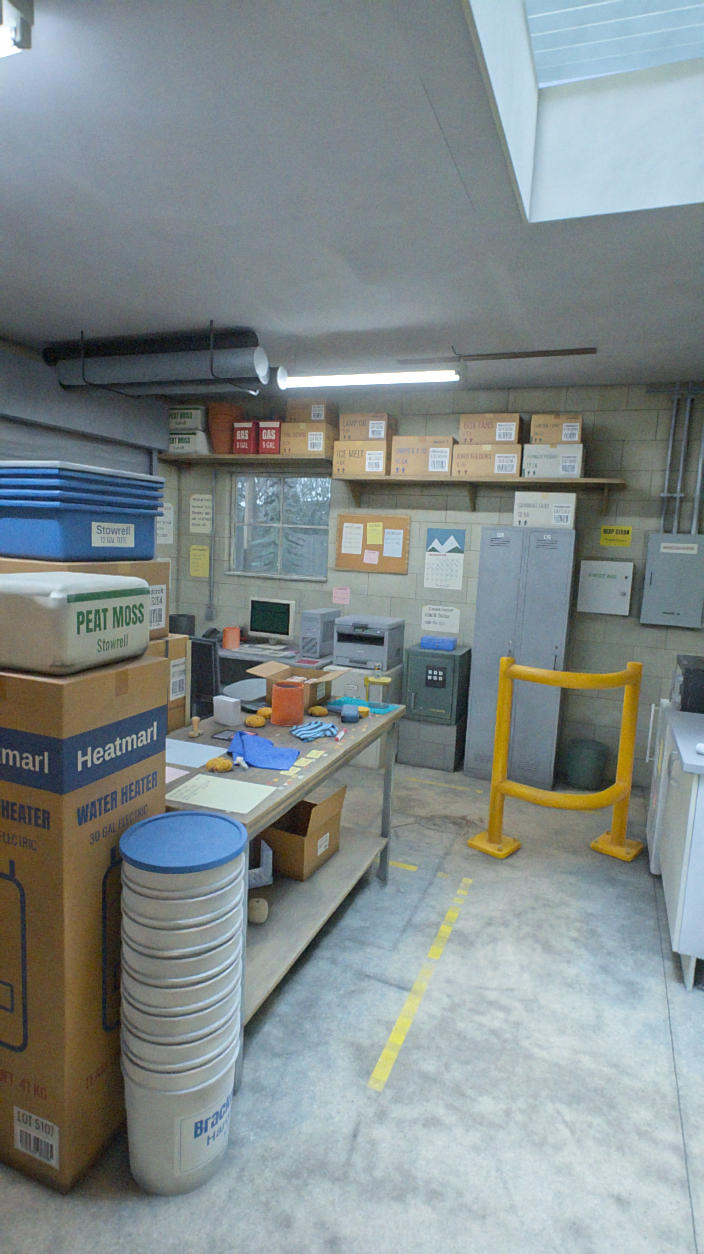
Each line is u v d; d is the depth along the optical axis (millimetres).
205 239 2593
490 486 4925
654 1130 1932
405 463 4799
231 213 2371
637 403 4509
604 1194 1733
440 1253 1569
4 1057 1690
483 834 3773
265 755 2343
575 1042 2261
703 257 2535
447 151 1930
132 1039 1626
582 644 4803
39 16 1492
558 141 2247
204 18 1474
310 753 2429
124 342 3968
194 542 5925
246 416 5276
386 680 3113
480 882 3298
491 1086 2060
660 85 2122
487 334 3594
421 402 5049
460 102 1712
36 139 1972
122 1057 1708
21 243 2716
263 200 2267
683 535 4399
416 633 5254
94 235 2607
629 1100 2033
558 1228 1640
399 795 4370
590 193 2228
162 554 5806
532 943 2813
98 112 1829
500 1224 1643
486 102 1707
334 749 2494
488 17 1528
